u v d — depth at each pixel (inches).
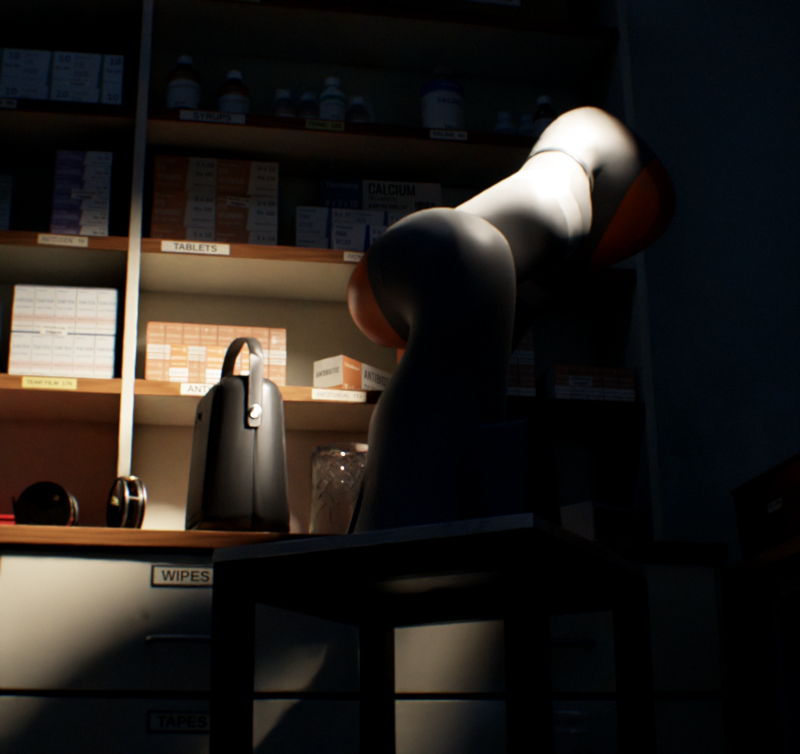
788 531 82.35
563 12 104.56
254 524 79.92
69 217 92.64
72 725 74.23
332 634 78.33
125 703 75.10
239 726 62.67
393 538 61.33
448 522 60.41
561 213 75.87
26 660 74.70
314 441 98.74
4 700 73.90
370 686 75.50
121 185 101.27
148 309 99.06
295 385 99.61
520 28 102.36
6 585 75.59
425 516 64.73
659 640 81.93
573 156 78.94
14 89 96.87
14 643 74.83
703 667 81.99
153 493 95.50
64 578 76.31
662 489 104.22
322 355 100.63
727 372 108.00
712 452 105.86
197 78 97.53
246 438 80.92
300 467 98.02
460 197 106.29
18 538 76.00
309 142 98.92
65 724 74.18
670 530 103.43
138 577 77.11
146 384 89.43
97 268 95.08
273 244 97.93
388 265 70.28
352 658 78.17
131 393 89.08
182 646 76.54
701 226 111.19
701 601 83.11
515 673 57.32
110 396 90.36
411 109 107.60
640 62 114.45
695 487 104.78
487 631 80.09
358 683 77.84
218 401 82.02
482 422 67.77
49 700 74.36
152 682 75.69
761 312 110.08
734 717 100.37
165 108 95.04
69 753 73.80
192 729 75.35
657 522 93.58
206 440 81.90
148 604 76.81
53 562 76.43
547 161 78.42
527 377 96.20
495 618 74.06
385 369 101.26
